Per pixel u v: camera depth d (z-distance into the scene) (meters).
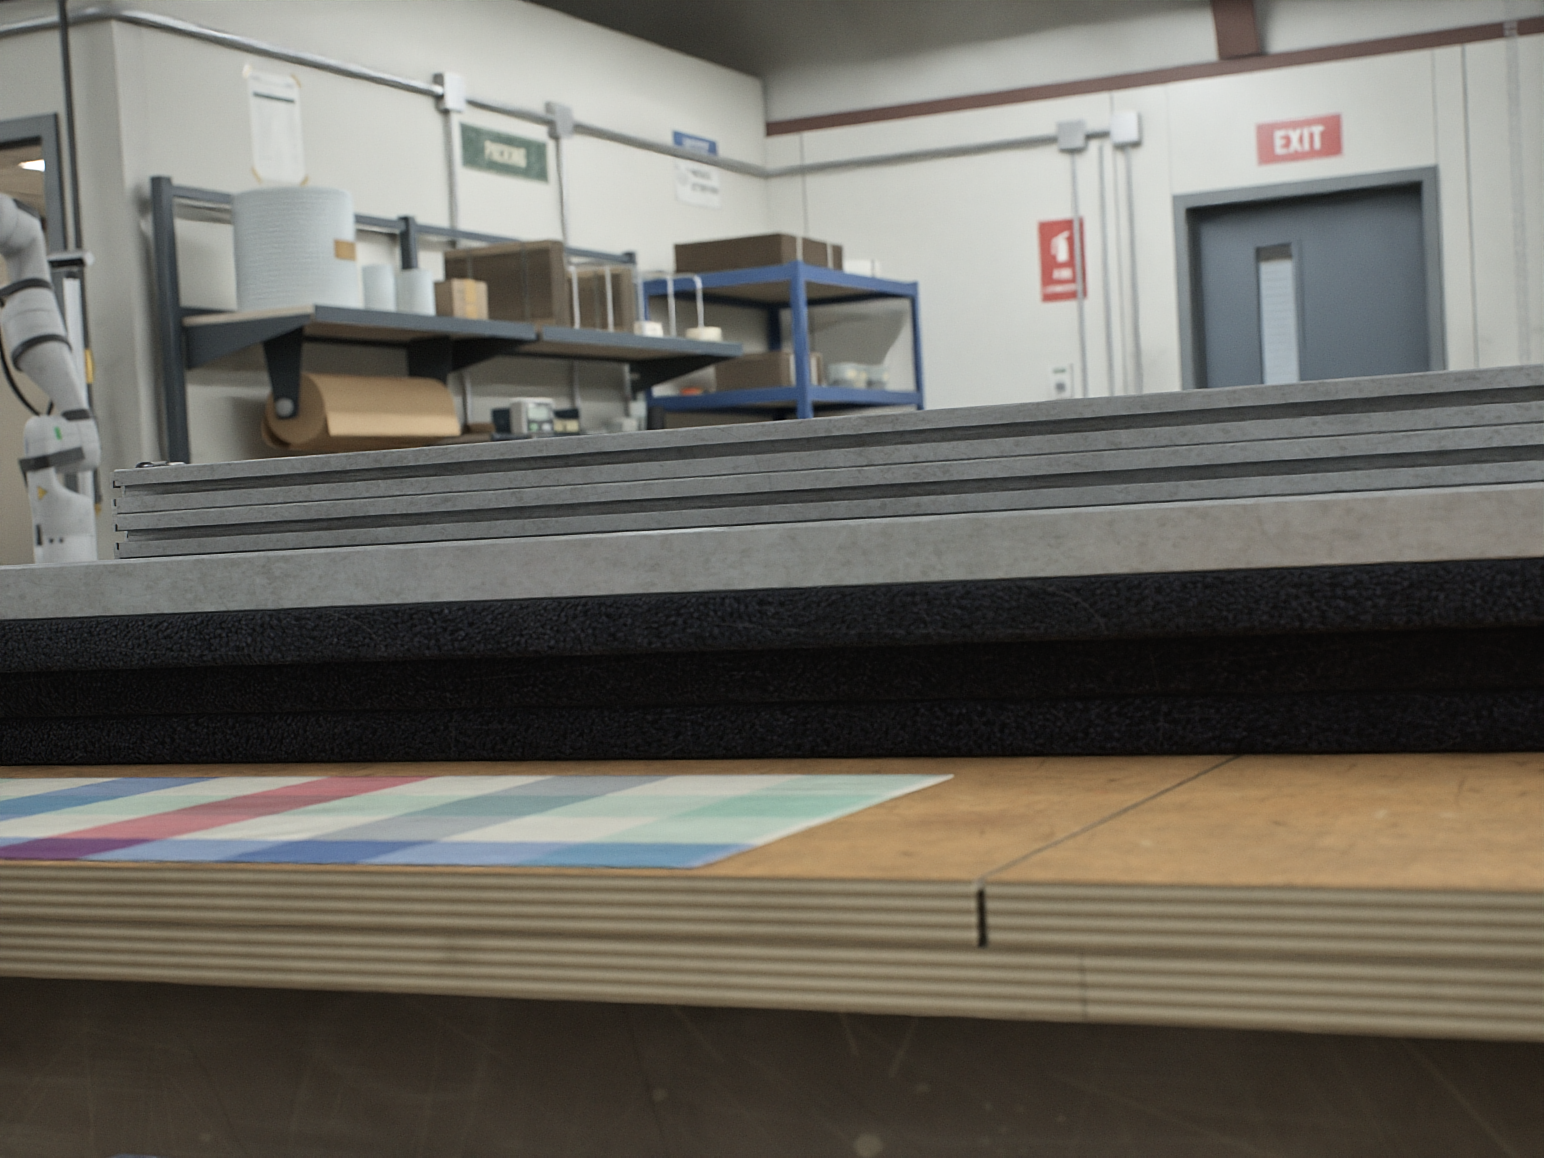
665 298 8.260
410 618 1.013
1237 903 0.613
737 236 7.951
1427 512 0.840
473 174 7.157
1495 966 0.587
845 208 8.927
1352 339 8.253
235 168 6.119
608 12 9.317
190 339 5.785
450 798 0.900
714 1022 0.738
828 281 8.004
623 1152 0.754
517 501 1.230
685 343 7.364
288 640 1.040
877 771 0.918
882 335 8.892
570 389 7.638
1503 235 7.920
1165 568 0.880
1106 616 0.887
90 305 5.795
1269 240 8.353
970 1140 0.703
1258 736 0.898
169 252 5.756
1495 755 0.858
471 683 1.038
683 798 0.858
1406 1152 0.648
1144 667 0.912
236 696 1.090
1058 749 0.931
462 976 0.717
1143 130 8.422
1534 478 1.018
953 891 0.647
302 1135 0.808
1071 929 0.633
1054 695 0.930
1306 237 8.301
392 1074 0.791
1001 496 1.119
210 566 1.062
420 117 6.907
